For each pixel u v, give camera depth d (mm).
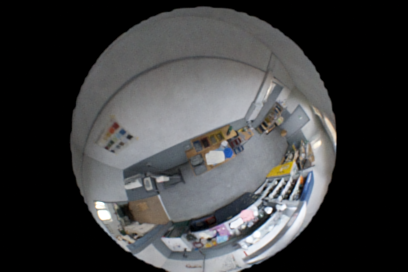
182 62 287
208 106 767
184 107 646
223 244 396
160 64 222
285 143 2402
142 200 1495
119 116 314
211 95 649
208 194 1791
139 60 130
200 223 1164
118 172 701
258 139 2564
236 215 874
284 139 2518
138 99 345
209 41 176
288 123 2103
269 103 1581
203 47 218
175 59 236
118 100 227
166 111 584
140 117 471
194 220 1354
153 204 1505
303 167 650
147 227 715
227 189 1832
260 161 2147
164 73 305
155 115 552
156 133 733
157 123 635
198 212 1505
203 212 1505
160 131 743
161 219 1247
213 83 532
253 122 2702
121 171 796
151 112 504
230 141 1474
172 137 937
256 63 358
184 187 1892
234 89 666
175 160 1682
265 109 1853
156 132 721
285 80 589
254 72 476
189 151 1501
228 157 1402
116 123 324
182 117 741
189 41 155
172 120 708
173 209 1514
